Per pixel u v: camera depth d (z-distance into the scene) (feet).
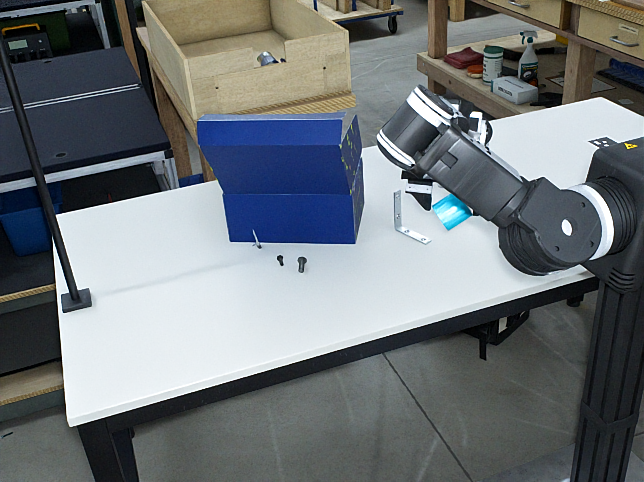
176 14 8.852
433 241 5.508
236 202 5.522
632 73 12.762
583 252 2.930
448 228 4.141
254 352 4.550
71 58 9.609
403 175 3.966
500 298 4.878
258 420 7.630
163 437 7.522
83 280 5.400
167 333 4.780
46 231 7.398
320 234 5.556
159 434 7.563
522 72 12.848
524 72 12.818
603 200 2.992
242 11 9.103
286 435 7.421
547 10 10.809
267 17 9.245
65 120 7.653
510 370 7.998
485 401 7.625
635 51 9.319
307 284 5.143
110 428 4.341
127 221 6.130
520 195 2.939
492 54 12.991
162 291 5.201
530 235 2.931
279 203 5.469
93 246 5.816
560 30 10.634
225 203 5.542
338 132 4.760
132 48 13.424
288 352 4.526
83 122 7.565
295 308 4.911
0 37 4.181
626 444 3.889
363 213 5.953
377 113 14.666
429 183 3.952
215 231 5.878
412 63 17.175
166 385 4.349
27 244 7.401
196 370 4.445
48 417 7.898
